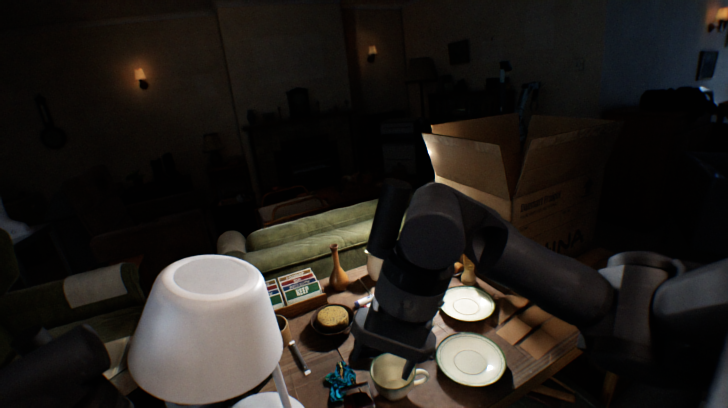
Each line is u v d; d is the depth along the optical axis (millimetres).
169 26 3251
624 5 2068
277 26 3454
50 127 3011
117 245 1886
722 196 1307
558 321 627
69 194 1803
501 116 1007
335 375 591
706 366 214
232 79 3423
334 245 862
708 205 1353
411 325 373
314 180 3920
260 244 1043
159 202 2561
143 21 3130
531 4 2509
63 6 2433
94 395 312
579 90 2336
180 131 3603
